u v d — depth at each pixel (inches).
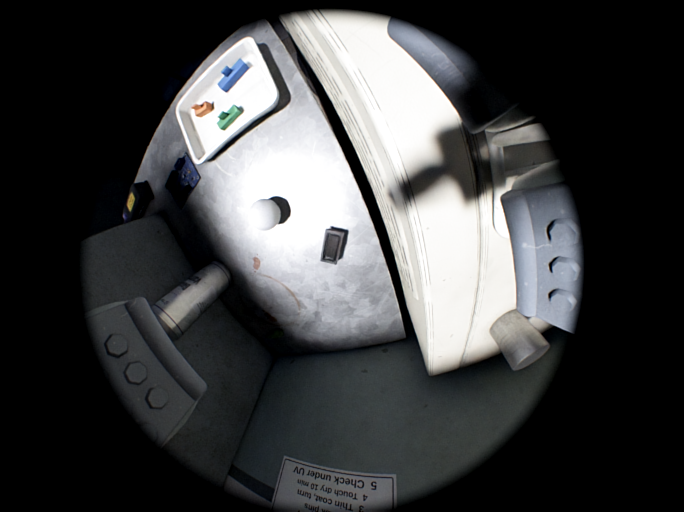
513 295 3.71
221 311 12.41
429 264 3.73
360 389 9.99
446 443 4.46
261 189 7.44
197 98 4.62
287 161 6.61
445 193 2.82
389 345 12.34
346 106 3.45
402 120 2.26
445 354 5.75
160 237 8.64
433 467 3.71
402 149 2.56
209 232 9.25
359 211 7.42
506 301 3.88
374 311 10.57
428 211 3.09
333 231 7.51
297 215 7.95
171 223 9.35
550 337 4.68
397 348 11.71
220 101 4.94
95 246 4.06
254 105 5.13
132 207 7.38
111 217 13.21
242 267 10.32
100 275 4.21
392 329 11.34
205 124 5.58
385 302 10.04
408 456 4.79
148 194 7.75
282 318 12.45
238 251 9.67
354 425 7.69
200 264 10.98
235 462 6.36
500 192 2.20
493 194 2.42
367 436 6.74
